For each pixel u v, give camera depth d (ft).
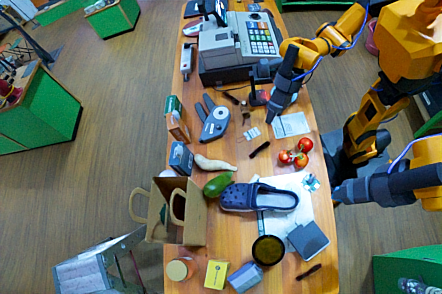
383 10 1.845
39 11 13.764
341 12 7.992
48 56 10.538
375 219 4.867
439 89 4.981
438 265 2.439
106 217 6.389
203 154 3.260
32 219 6.957
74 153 7.664
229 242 2.716
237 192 2.741
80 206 6.726
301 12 8.327
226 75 3.481
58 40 12.312
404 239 4.437
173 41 8.931
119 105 8.063
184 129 3.205
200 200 2.656
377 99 3.162
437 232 4.279
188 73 3.947
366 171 4.893
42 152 8.163
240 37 3.339
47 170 7.692
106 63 9.396
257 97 3.428
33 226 6.823
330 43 2.380
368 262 4.484
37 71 5.899
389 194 1.111
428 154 0.889
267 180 2.930
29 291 5.804
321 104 6.449
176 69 4.053
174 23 9.521
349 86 6.497
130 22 9.551
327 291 2.212
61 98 7.139
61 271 3.415
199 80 3.827
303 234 2.432
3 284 6.097
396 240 4.490
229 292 2.460
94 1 8.332
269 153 3.070
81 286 3.239
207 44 3.076
